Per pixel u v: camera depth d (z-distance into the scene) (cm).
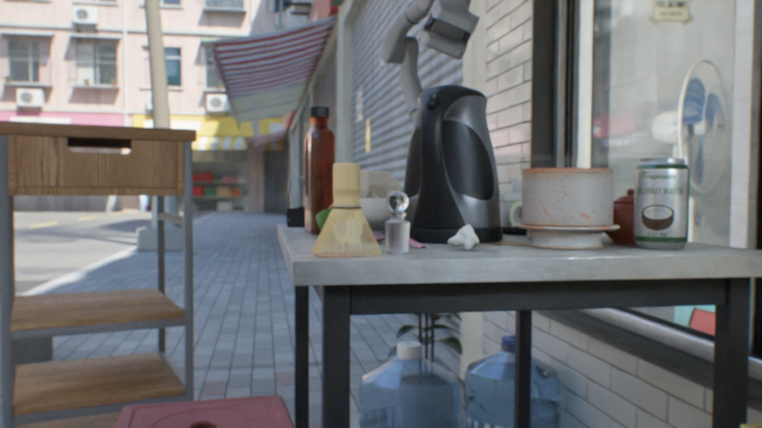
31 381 200.6
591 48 223.0
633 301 82.9
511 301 80.1
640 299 83.1
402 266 73.4
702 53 260.0
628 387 161.4
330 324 75.8
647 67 256.1
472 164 95.0
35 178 175.5
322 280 71.9
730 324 84.9
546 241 88.1
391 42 157.0
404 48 158.1
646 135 257.3
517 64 231.2
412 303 77.9
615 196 255.7
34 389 192.6
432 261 74.0
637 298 83.0
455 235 94.4
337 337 76.0
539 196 87.2
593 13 224.2
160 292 228.2
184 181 192.9
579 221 85.2
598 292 82.0
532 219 88.2
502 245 92.7
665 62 257.4
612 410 168.9
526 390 155.2
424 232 95.7
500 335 248.5
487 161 96.6
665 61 257.3
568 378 193.2
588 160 224.6
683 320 187.7
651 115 257.3
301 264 71.5
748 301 85.2
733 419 85.5
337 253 79.6
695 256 79.7
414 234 96.9
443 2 115.2
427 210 94.4
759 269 81.3
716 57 261.1
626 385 162.3
